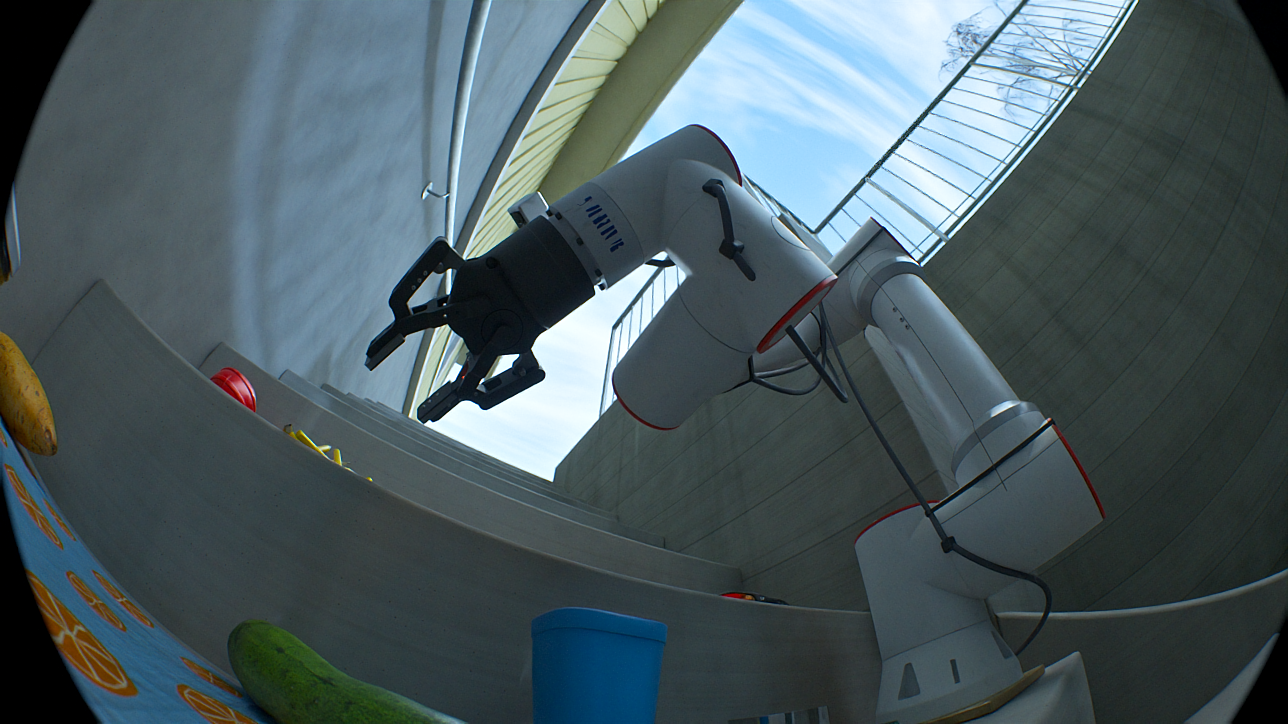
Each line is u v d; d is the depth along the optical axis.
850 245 0.573
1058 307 0.840
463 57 0.624
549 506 0.879
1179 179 0.440
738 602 0.368
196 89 0.143
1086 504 0.199
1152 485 0.435
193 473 0.141
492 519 0.530
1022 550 0.234
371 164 0.642
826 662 0.366
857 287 0.541
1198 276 0.397
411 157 0.816
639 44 3.447
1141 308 0.578
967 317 1.142
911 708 0.215
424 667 0.181
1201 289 0.387
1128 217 0.640
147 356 0.139
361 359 1.213
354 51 0.366
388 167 0.726
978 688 0.190
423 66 0.586
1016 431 0.278
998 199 1.150
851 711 0.327
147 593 0.069
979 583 0.259
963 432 0.337
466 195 1.574
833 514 0.635
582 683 0.142
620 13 1.892
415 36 0.485
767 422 0.903
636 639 0.167
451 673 0.189
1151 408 0.497
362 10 0.315
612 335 2.667
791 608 0.401
